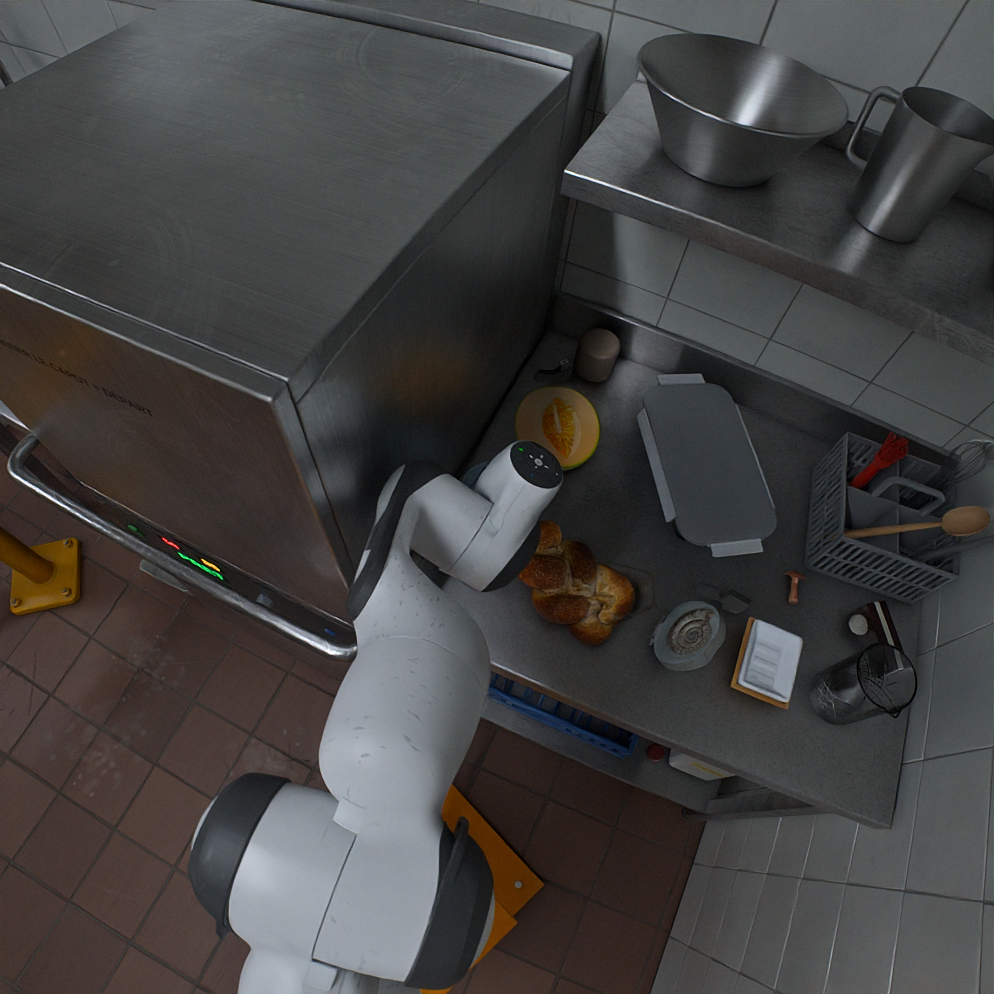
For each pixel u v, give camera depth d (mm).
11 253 503
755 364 1156
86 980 1316
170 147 598
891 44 648
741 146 597
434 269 619
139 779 1564
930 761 863
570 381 1221
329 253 523
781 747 900
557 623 975
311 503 579
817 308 996
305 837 376
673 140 650
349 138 620
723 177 661
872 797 868
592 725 1568
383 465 720
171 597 1834
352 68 705
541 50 734
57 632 1738
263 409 455
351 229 542
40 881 1409
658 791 1495
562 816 1627
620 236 1052
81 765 1561
